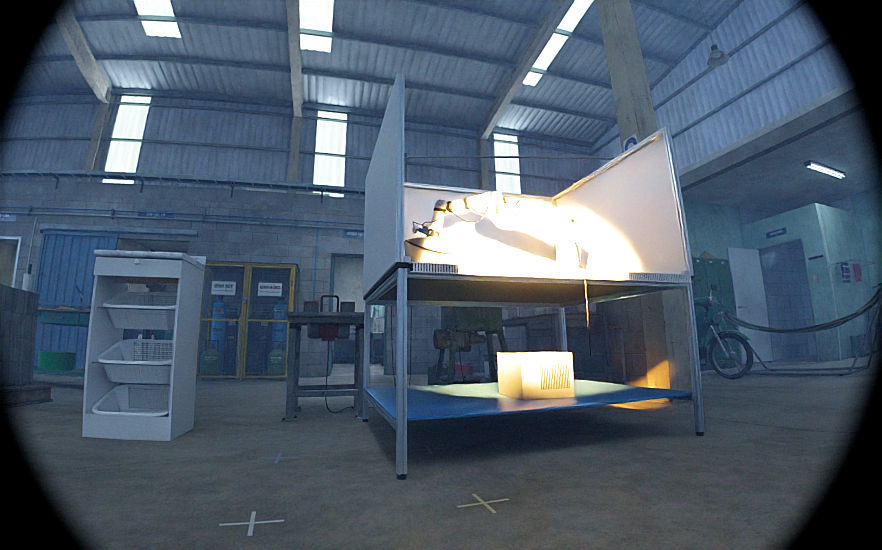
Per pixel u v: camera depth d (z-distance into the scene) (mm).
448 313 3272
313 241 6795
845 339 5368
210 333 5522
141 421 1935
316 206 6925
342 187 6871
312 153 11960
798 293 7328
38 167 9785
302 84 11421
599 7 4080
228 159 11340
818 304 5647
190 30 9231
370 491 1371
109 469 1403
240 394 4038
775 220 6452
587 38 10071
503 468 1622
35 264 5509
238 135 11554
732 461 1474
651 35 10065
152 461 1580
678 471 1436
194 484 1352
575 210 3206
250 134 11656
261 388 4650
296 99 11102
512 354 2151
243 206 6601
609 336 3914
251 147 11469
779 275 7245
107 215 5929
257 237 6563
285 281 5943
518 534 1022
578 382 2830
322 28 9604
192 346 2315
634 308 3600
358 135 12560
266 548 928
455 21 9668
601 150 14378
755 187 6236
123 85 10619
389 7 9157
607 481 1399
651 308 3341
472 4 9204
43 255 5534
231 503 1205
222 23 8991
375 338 10645
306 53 10367
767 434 1809
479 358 7085
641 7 9192
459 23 9698
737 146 4899
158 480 1354
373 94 12016
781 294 7159
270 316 6372
